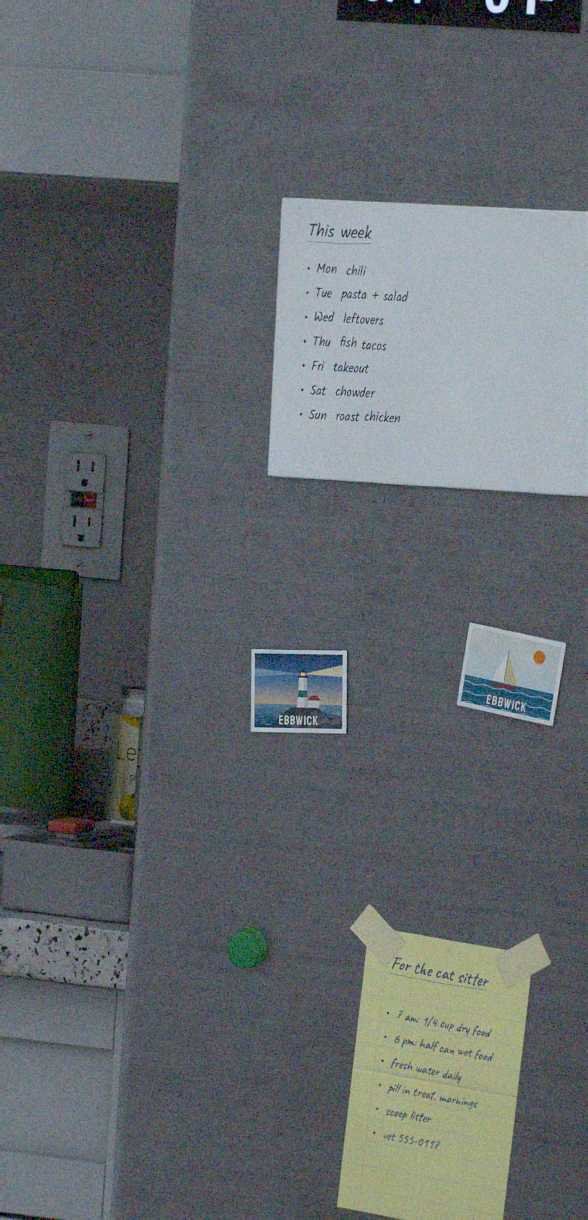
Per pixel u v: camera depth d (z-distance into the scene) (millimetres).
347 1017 2214
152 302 3053
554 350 2177
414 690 2203
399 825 2205
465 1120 2196
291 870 2221
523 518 2186
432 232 2194
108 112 2716
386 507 2206
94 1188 2441
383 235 2201
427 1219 2202
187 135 2235
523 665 2183
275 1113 2225
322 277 2210
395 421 2200
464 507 2195
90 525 3058
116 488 3056
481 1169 2194
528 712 2183
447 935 2199
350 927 2212
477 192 2192
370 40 2207
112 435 3056
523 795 2187
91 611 3067
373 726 2209
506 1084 2190
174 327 2238
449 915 2198
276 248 2221
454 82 2194
